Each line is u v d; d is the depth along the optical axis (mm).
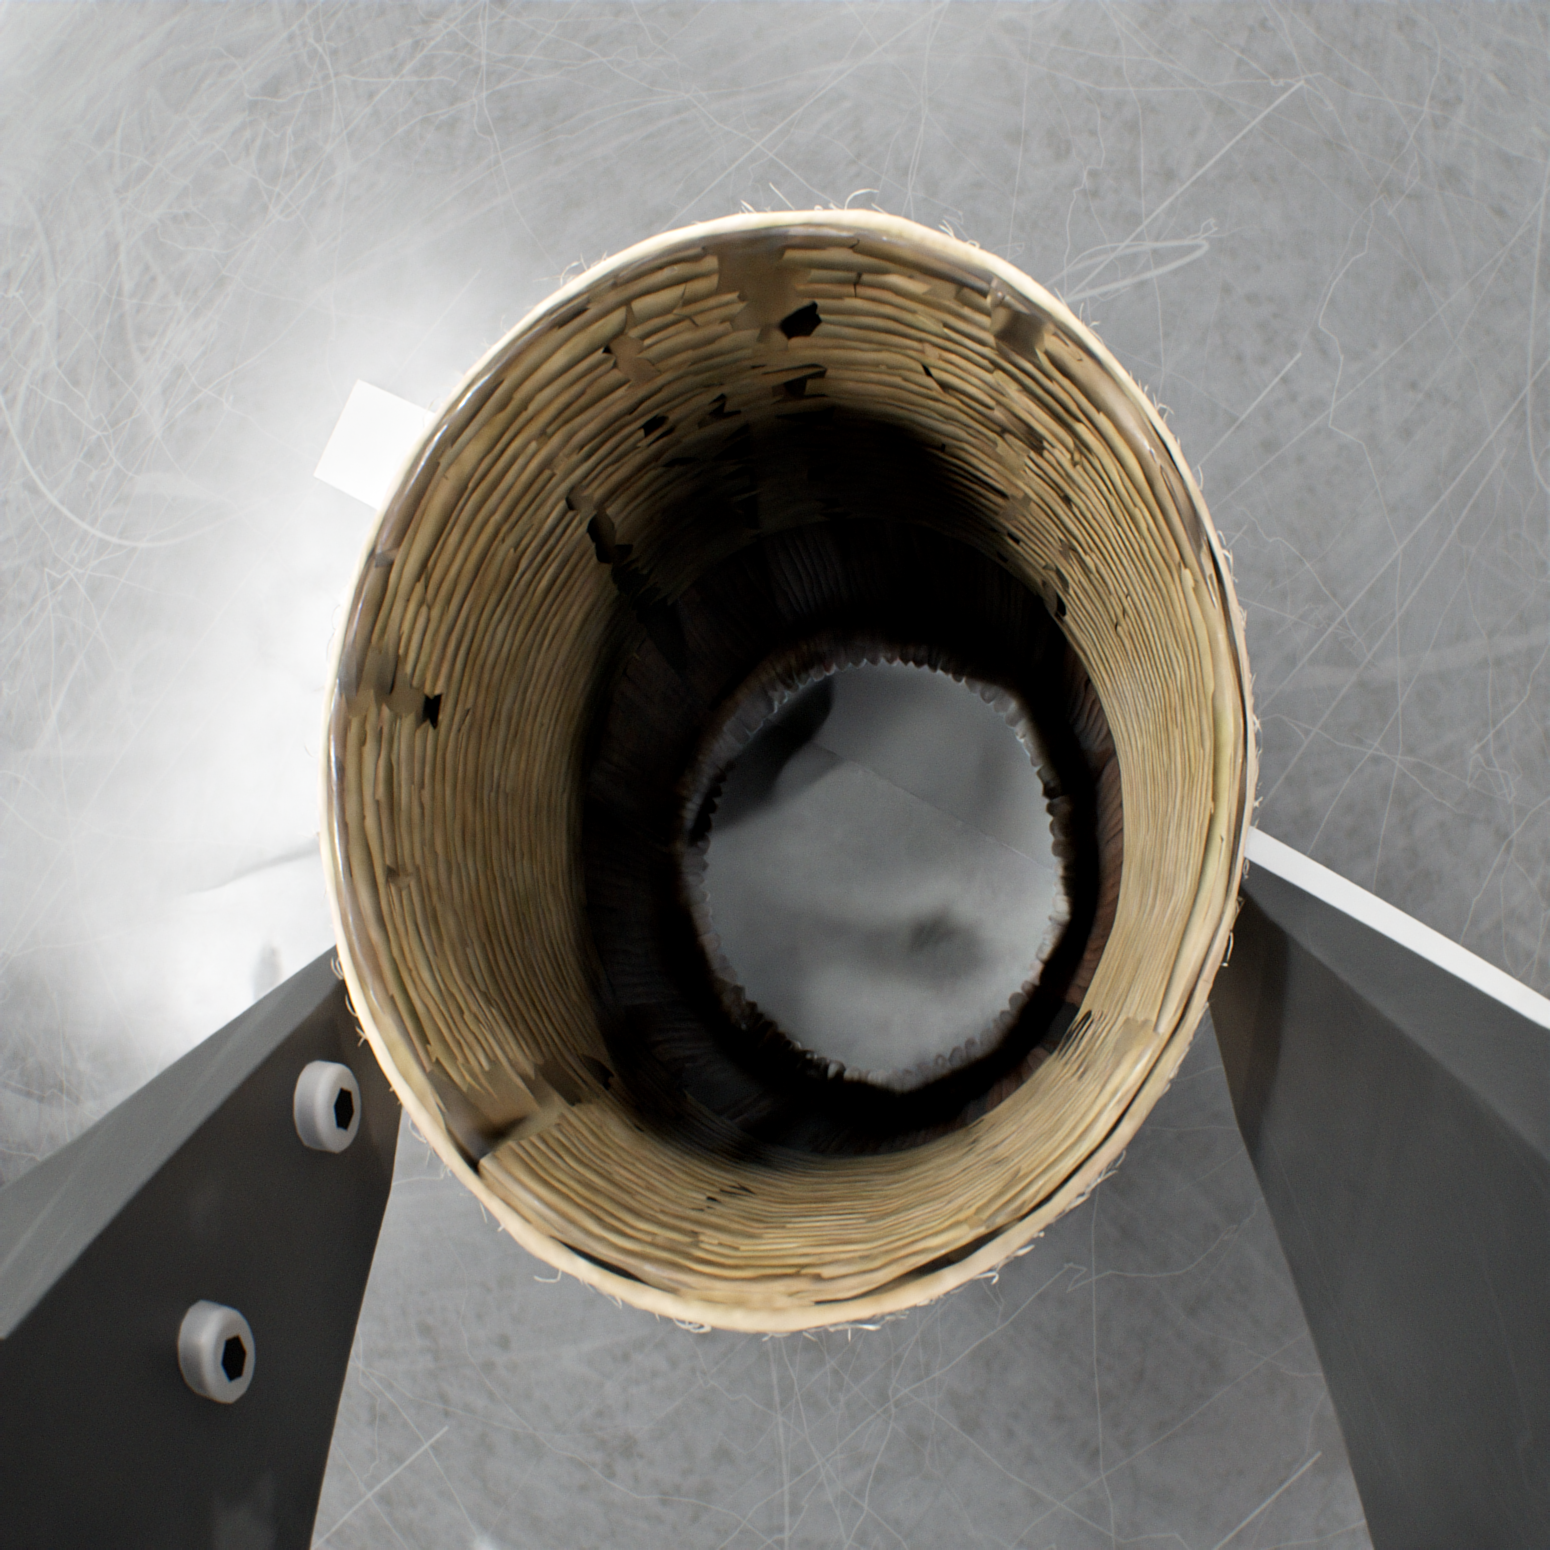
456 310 204
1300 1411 152
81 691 210
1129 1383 158
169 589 208
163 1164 61
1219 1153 161
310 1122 77
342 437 204
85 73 247
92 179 236
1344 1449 150
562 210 203
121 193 232
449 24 217
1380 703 165
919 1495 161
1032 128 189
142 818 202
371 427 203
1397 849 162
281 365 210
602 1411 172
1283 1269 157
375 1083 90
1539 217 169
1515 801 159
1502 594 163
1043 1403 160
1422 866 161
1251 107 182
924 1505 161
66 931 203
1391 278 174
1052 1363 161
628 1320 173
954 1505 160
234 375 213
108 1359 52
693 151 200
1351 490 170
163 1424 56
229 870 197
